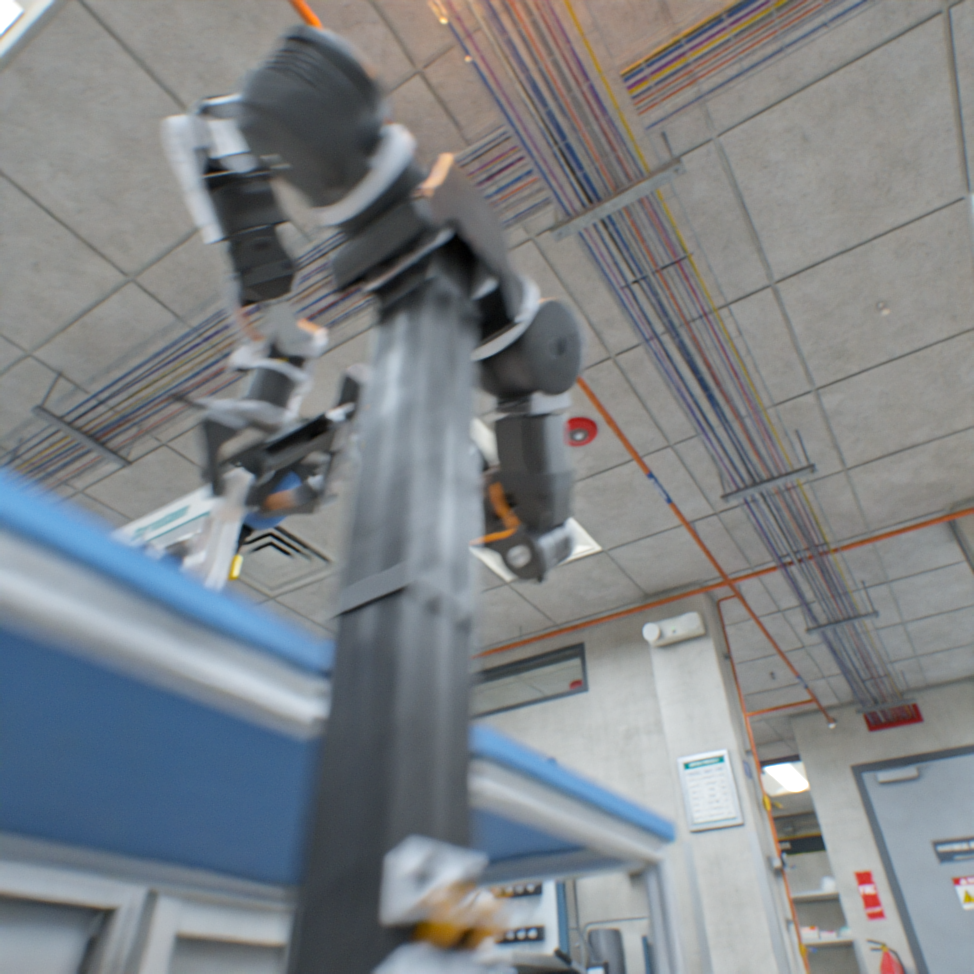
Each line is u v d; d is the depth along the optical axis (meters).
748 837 3.173
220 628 0.455
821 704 5.509
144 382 2.759
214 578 1.529
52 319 2.513
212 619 0.447
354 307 2.495
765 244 2.317
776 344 2.651
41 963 1.047
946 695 5.182
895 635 4.584
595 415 2.940
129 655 0.421
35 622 0.383
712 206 2.209
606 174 1.926
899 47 1.856
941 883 4.621
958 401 2.900
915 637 4.611
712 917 3.082
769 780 7.298
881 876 4.817
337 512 3.444
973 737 4.957
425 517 0.423
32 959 1.040
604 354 2.681
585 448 3.101
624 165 1.917
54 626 0.390
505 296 0.670
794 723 5.649
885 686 4.753
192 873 1.056
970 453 3.160
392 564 0.414
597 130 2.020
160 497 3.333
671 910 0.885
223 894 1.085
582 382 2.621
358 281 0.635
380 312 0.589
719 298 2.485
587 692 4.143
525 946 3.264
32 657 0.486
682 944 0.876
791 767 6.978
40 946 1.054
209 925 1.323
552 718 4.175
